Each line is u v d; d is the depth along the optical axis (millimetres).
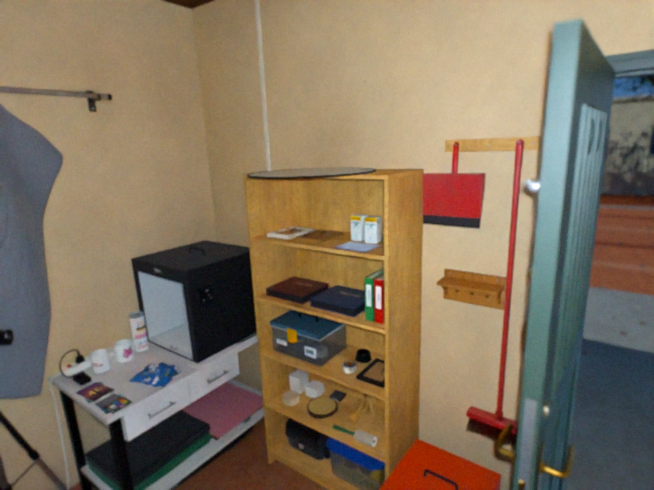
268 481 2266
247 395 2703
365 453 2055
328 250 1778
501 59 1523
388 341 1695
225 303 2189
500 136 1583
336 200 2102
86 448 2218
